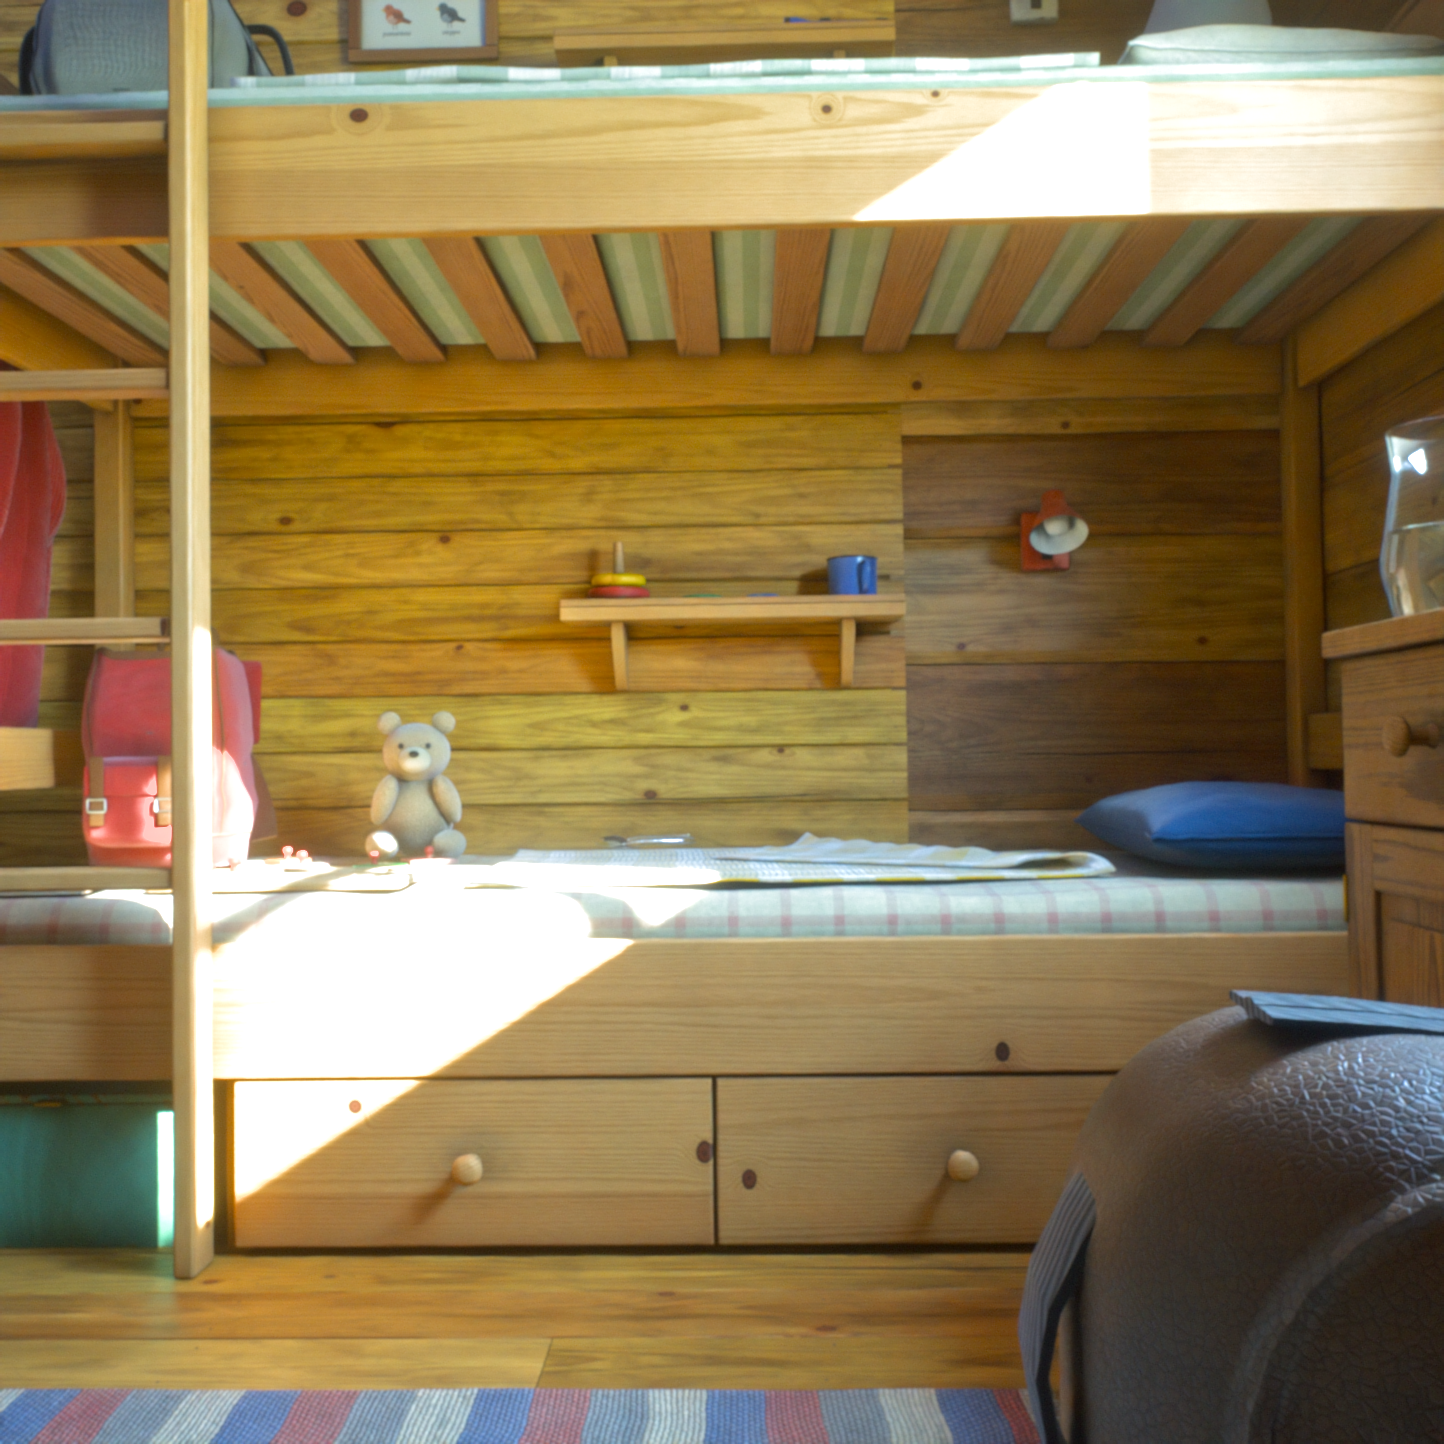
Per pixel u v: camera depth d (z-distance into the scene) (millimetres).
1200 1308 155
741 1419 1219
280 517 2542
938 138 1651
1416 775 1208
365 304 2188
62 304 2168
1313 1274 148
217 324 2284
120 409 2497
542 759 2520
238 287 2102
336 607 2536
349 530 2541
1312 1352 147
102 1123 1692
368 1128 1642
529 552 2530
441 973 1641
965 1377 1305
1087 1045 1621
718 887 1858
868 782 2505
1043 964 1624
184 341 1605
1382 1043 170
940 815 2508
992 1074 1631
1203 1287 156
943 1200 1624
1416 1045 168
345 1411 1245
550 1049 1636
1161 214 1644
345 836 2525
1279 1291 150
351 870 1914
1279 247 1996
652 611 2388
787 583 2517
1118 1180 177
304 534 2542
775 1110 1631
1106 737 2498
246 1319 1465
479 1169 1605
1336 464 2394
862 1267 1589
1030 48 2530
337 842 2525
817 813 2506
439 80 1737
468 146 1664
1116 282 2135
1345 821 1813
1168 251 2059
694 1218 1630
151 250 1998
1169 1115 176
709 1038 1632
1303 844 1816
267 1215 1642
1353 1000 191
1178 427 2515
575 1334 1415
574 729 2520
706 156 1657
